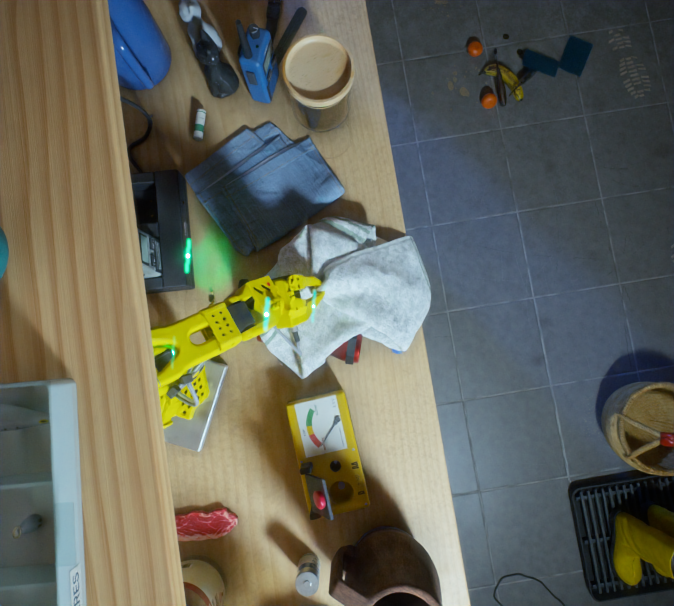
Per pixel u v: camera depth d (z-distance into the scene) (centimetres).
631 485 154.5
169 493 36.0
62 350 35.3
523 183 166.0
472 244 164.4
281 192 74.9
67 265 35.8
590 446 159.0
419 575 57.8
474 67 169.3
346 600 55.0
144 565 34.1
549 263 163.8
